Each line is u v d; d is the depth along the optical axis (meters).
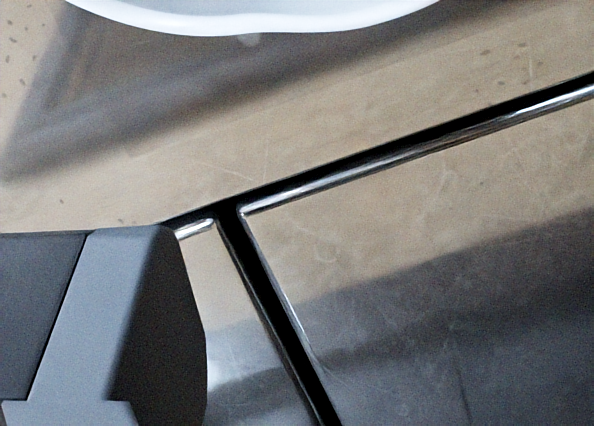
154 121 0.270
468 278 0.293
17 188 0.279
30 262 0.077
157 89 0.266
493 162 0.276
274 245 0.287
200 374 0.086
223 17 0.154
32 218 0.283
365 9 0.145
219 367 0.307
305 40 0.260
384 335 0.302
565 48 0.263
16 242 0.079
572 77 0.266
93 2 0.156
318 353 0.305
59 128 0.271
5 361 0.070
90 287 0.074
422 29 0.259
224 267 0.290
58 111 0.268
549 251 0.289
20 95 0.266
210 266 0.290
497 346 0.305
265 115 0.270
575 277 0.294
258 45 0.261
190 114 0.269
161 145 0.273
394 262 0.290
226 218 0.292
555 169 0.277
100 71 0.263
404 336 0.303
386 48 0.262
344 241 0.287
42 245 0.078
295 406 0.315
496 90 0.268
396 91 0.267
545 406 0.316
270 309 0.305
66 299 0.073
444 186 0.279
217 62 0.263
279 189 0.282
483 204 0.282
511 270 0.292
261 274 0.453
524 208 0.283
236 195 0.282
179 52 0.261
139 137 0.272
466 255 0.290
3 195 0.280
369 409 0.316
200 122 0.270
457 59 0.263
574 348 0.306
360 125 0.272
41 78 0.264
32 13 0.255
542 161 0.276
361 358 0.306
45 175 0.277
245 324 0.299
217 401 0.313
